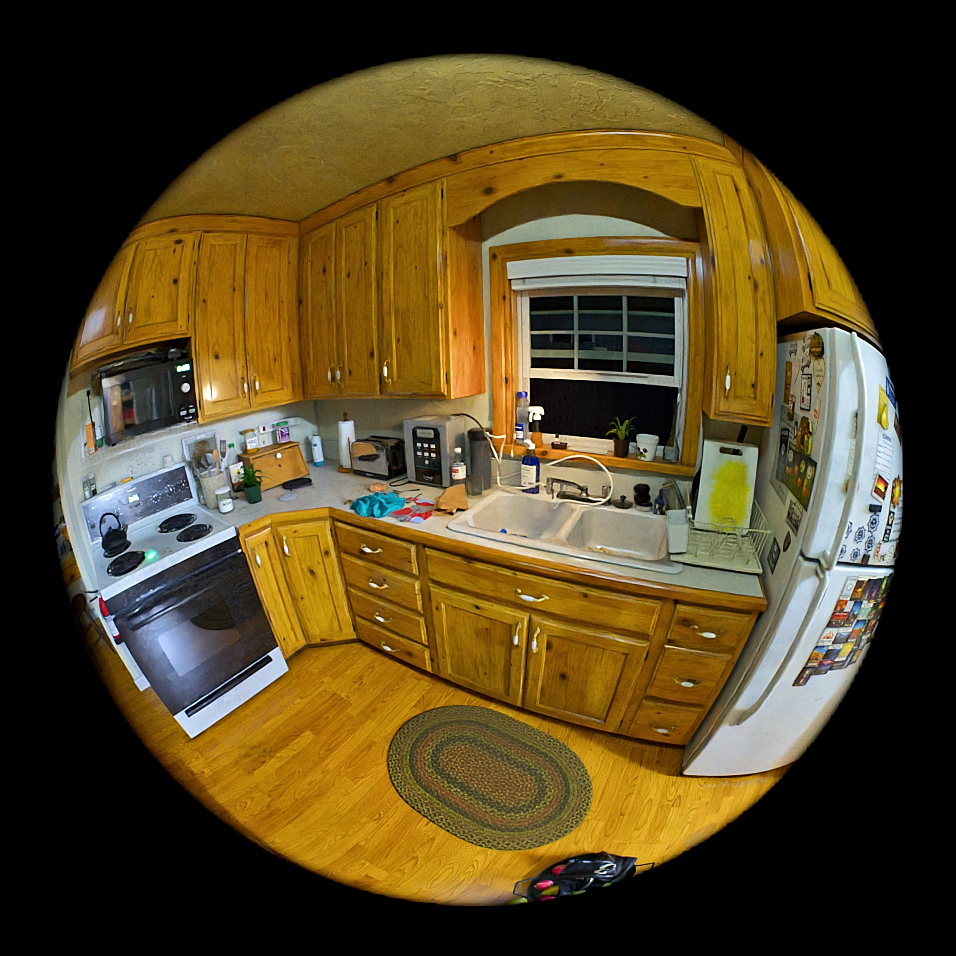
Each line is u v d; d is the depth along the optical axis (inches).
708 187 29.69
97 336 30.35
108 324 32.15
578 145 35.63
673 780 39.38
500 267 59.59
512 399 67.33
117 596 33.42
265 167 34.49
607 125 30.37
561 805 39.45
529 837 34.14
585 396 65.60
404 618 62.44
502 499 67.04
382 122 30.83
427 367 59.16
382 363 63.96
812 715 24.91
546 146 37.53
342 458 84.37
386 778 45.19
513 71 19.23
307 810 35.80
